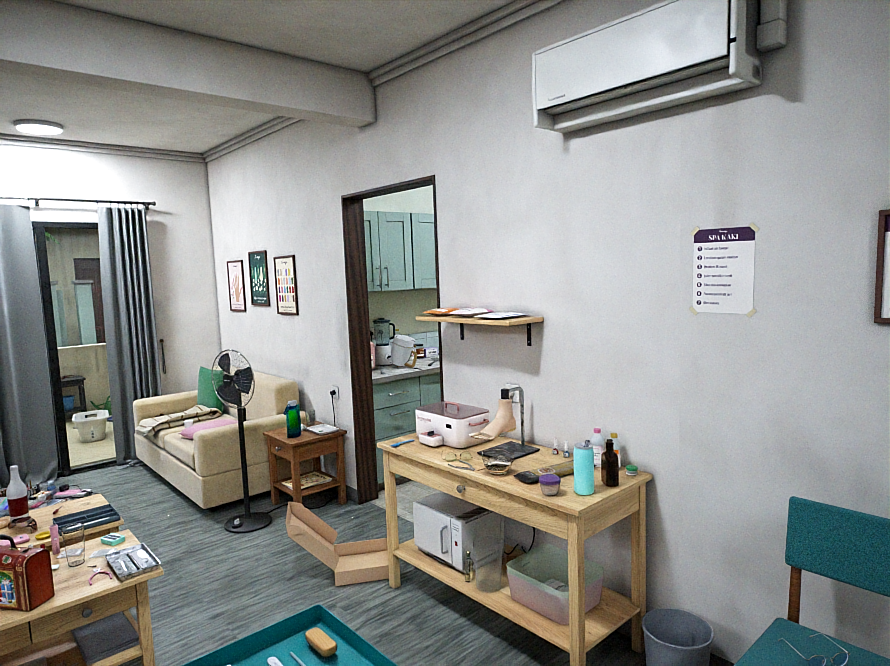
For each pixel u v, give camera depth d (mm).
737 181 2000
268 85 3034
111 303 4986
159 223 5278
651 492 2362
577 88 2197
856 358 1793
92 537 2770
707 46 1832
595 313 2477
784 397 1956
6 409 4562
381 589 2962
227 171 5184
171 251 5358
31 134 4525
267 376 4686
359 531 3638
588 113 2305
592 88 2150
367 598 2885
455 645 2499
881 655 1821
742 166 1983
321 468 4424
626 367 2391
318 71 3217
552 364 2676
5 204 4478
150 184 5211
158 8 2515
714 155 2048
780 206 1909
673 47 1912
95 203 4938
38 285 4657
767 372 1988
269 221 4667
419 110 3188
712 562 2200
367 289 4001
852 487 1835
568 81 2223
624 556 2488
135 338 5111
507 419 2618
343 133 3760
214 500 3928
